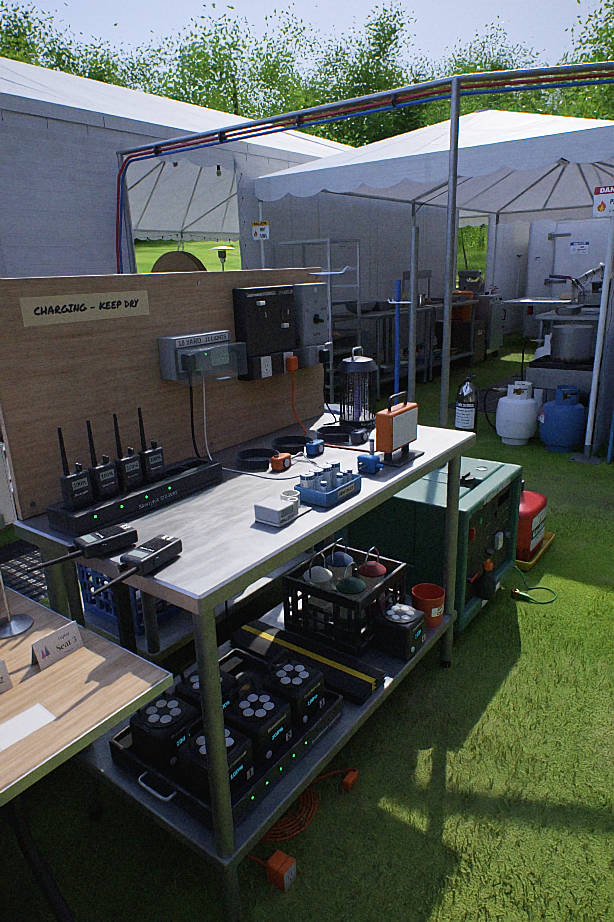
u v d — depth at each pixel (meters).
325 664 1.803
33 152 3.936
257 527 1.288
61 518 1.278
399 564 2.056
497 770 1.731
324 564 2.038
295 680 1.576
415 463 1.665
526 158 4.079
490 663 2.191
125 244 4.594
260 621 2.057
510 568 2.638
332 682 1.739
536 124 4.370
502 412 4.729
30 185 3.957
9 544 3.297
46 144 3.998
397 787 1.686
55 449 1.404
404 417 1.660
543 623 2.423
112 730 1.626
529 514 2.814
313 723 1.543
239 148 5.384
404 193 7.328
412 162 4.545
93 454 1.311
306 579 1.988
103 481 1.330
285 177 5.237
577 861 1.461
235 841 1.297
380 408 6.169
